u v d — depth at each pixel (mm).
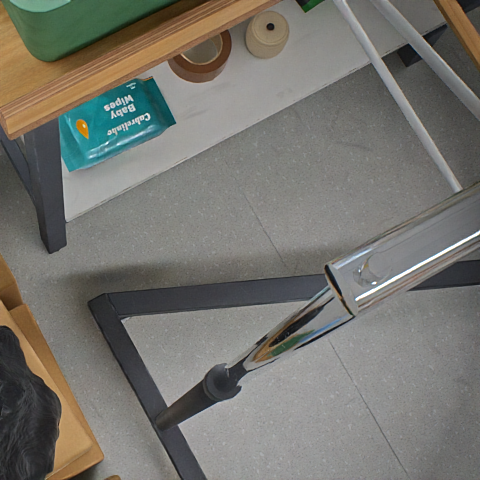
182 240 2122
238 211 2133
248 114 1943
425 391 2063
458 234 423
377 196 2137
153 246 2120
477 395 2061
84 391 2066
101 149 1880
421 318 2090
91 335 2087
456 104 2174
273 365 835
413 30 587
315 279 1971
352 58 1963
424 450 2041
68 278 2109
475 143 2158
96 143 1880
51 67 1241
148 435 2049
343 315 583
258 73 1958
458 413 2054
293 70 1959
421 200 2135
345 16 653
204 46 1969
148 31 1196
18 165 1946
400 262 421
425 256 422
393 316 2091
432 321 2089
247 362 881
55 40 1166
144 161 1927
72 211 1910
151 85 1930
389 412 2055
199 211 2133
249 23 1923
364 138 2161
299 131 2164
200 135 1936
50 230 1914
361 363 2074
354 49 1966
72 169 1900
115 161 1928
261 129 2165
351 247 2118
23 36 1201
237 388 1104
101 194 1916
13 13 1178
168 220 2130
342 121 2168
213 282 2106
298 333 683
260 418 2054
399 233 426
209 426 2052
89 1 1102
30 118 1210
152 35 1195
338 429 2050
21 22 1143
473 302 2096
